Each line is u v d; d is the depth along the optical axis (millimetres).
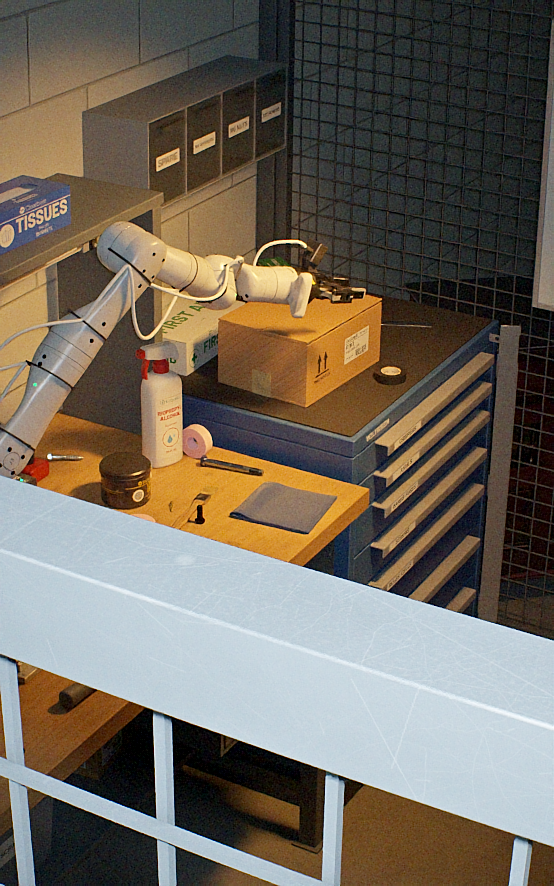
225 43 4122
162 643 403
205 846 444
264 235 4468
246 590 404
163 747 441
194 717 408
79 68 3621
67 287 3684
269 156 4365
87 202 3448
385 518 3806
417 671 375
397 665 377
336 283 3449
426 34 5126
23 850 488
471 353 4033
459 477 4061
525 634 389
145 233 3008
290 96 4290
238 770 3928
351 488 3544
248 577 409
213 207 4263
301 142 4333
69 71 3592
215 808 4034
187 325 3871
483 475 4316
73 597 412
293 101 4311
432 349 3974
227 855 441
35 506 439
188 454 3656
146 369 3510
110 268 3027
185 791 4090
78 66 3616
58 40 3530
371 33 4800
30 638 426
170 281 3166
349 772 390
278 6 4190
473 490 4209
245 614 395
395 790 385
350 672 378
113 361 3701
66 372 2978
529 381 4517
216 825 3977
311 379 3669
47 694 2868
